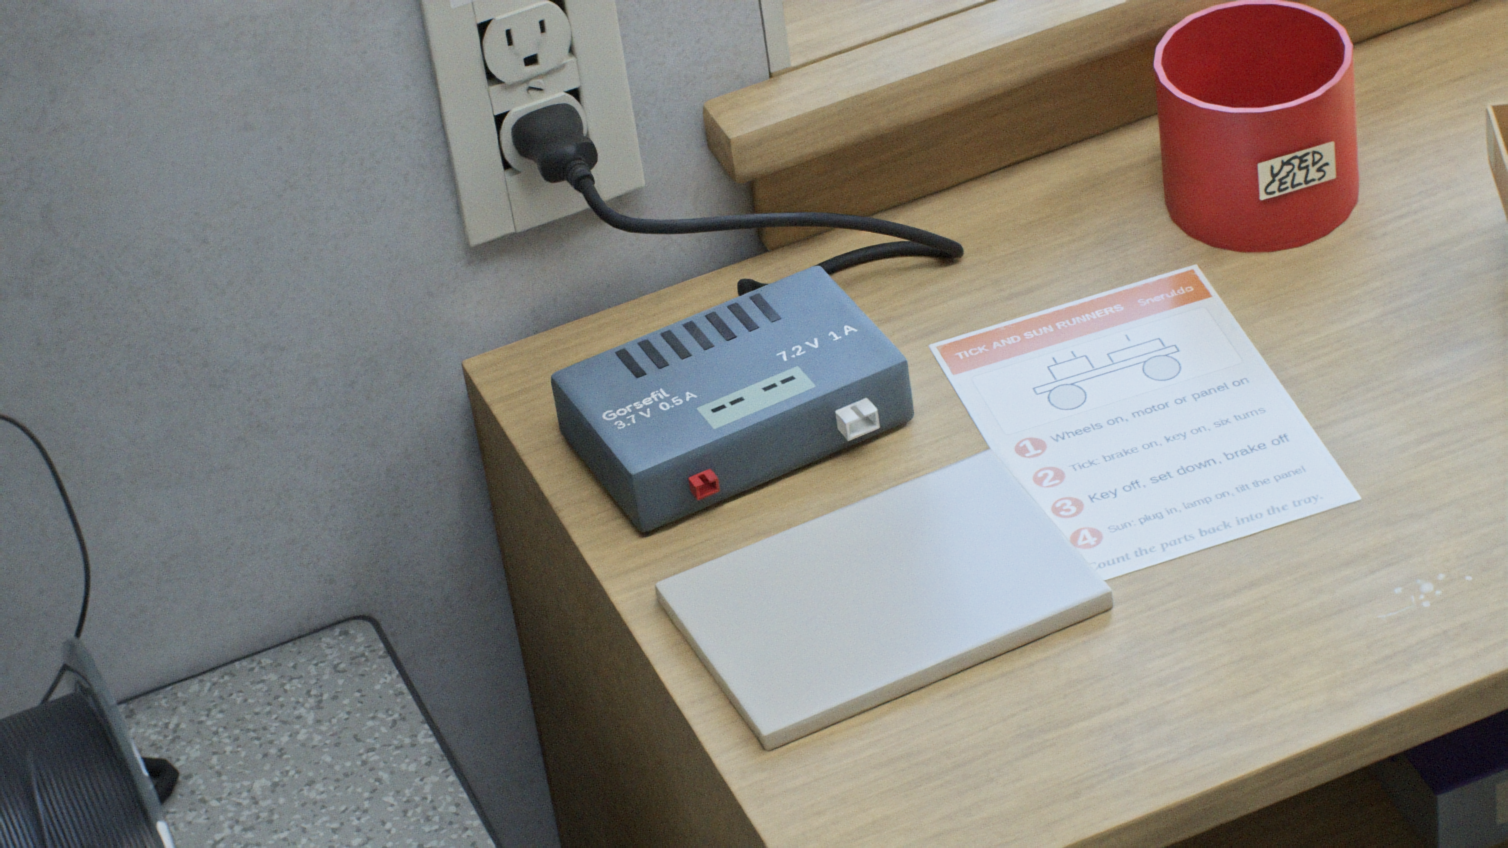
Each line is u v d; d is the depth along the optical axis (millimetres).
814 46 1627
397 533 1663
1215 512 1496
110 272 1549
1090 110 1671
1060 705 1432
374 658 1649
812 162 1632
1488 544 1467
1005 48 1615
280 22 1522
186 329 1575
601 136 1596
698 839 1508
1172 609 1461
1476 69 1683
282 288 1582
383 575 1671
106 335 1563
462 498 1666
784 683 1445
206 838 1582
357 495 1646
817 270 1584
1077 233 1632
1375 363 1550
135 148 1526
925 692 1445
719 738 1440
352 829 1576
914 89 1608
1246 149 1581
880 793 1410
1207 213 1607
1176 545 1486
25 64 1491
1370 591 1456
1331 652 1435
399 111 1562
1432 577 1457
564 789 1725
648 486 1512
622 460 1513
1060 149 1676
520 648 1712
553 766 1731
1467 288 1577
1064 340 1582
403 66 1552
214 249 1562
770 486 1539
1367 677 1423
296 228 1571
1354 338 1562
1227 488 1506
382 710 1625
